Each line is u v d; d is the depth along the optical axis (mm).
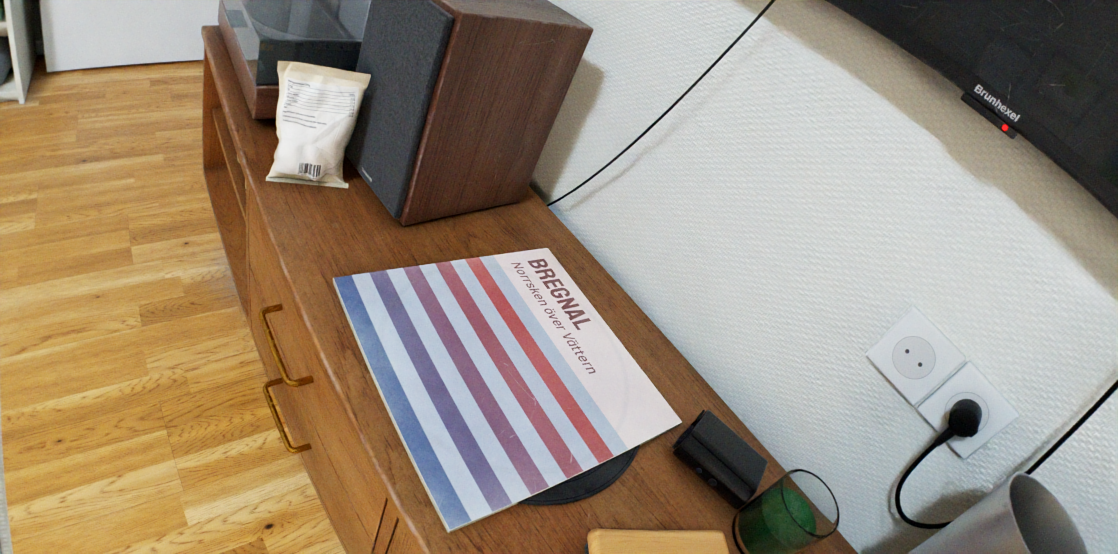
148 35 1622
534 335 639
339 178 714
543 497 486
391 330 561
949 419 472
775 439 679
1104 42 288
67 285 964
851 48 519
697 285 735
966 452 482
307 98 609
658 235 770
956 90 447
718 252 701
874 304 555
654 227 773
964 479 494
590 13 781
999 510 315
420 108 591
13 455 675
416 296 612
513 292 681
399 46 594
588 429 564
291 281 562
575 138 856
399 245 674
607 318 725
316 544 852
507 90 653
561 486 503
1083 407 392
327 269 596
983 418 465
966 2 364
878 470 574
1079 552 304
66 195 1128
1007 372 451
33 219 1027
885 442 564
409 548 459
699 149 693
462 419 514
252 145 704
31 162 1140
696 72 672
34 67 1418
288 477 922
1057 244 399
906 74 482
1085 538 389
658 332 744
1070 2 300
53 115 1303
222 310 1124
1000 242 442
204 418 926
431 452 474
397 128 634
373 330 551
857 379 583
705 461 554
